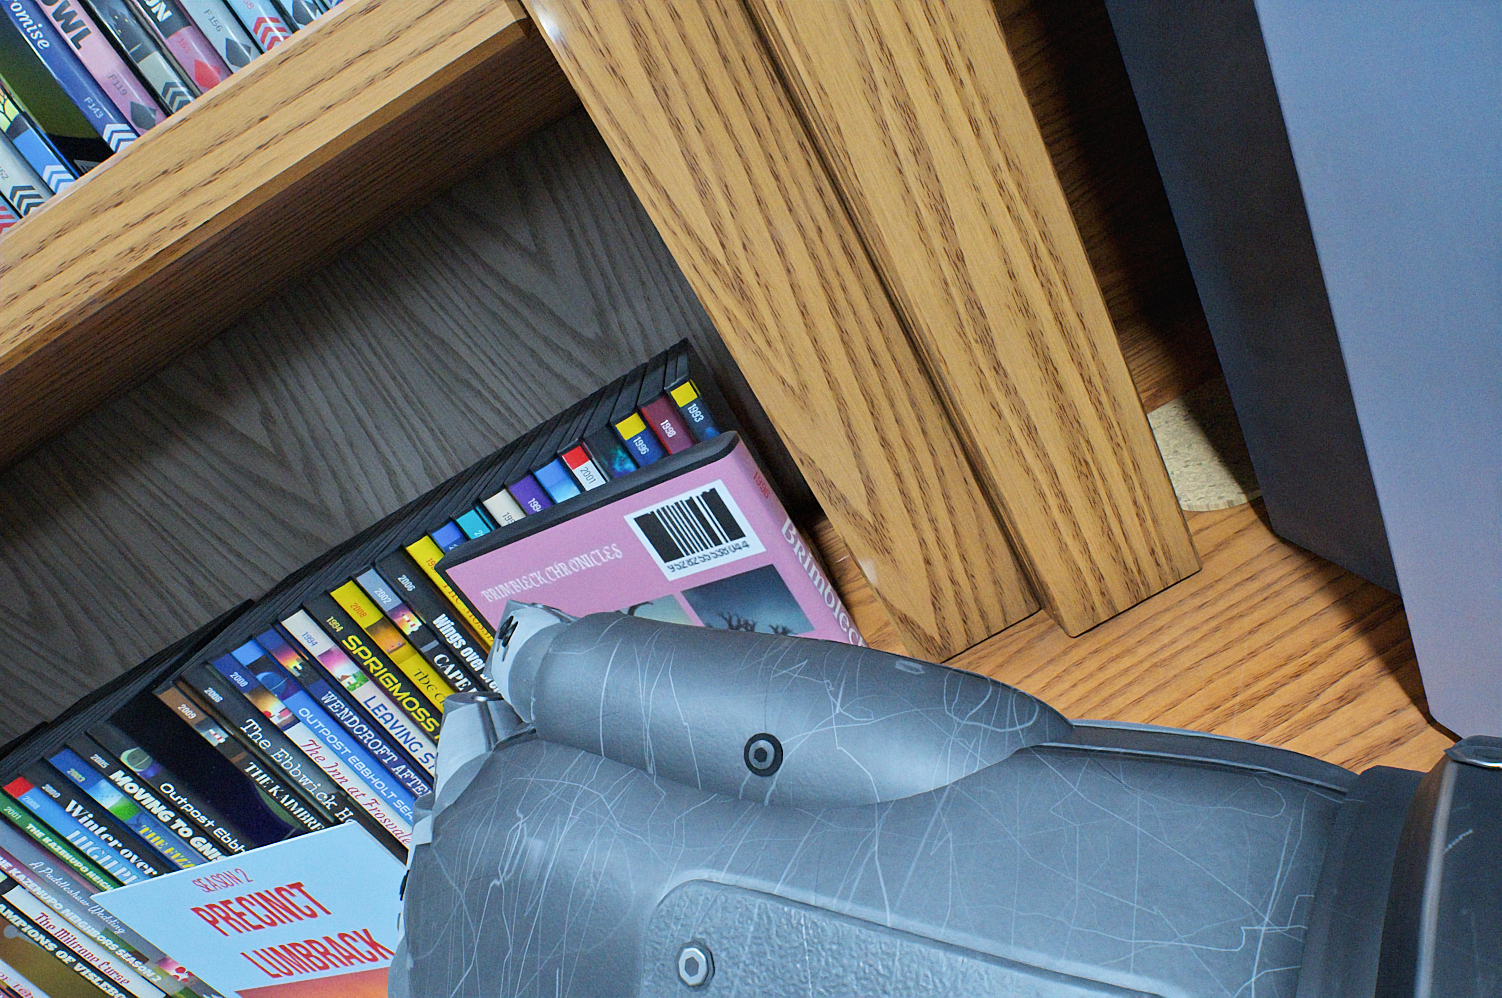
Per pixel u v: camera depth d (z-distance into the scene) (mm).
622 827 63
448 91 275
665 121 275
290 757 384
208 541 582
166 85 277
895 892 52
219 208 270
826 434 325
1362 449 245
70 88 275
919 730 60
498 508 352
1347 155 150
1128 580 334
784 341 309
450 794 77
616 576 240
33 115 279
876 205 266
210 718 369
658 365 418
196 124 260
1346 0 132
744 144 281
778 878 56
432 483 587
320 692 371
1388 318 162
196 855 402
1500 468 156
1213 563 338
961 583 359
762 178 286
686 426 355
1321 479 273
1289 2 143
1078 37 527
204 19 271
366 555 379
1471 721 210
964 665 366
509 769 73
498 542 248
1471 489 166
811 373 315
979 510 347
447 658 374
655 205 285
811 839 58
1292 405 266
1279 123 205
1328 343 233
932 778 57
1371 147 144
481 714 103
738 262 296
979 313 284
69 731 395
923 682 64
